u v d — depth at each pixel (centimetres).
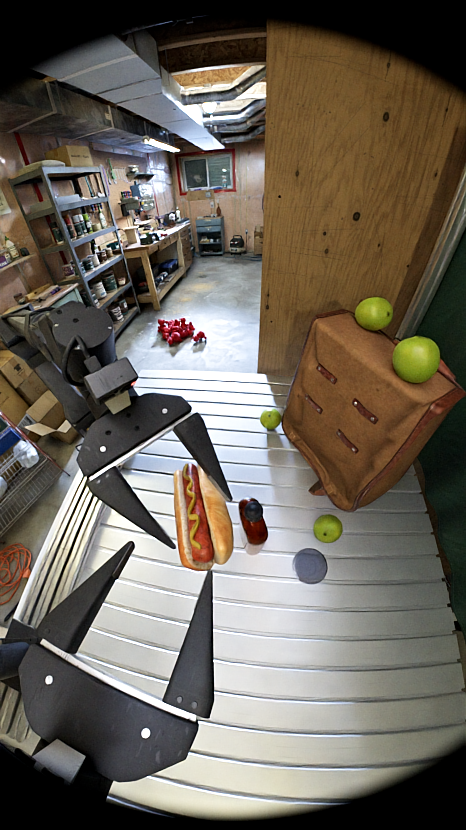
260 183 417.2
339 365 42.3
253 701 32.1
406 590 42.3
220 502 26.6
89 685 11.6
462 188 35.3
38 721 9.2
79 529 52.8
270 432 73.4
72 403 53.1
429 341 27.5
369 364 36.5
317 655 36.6
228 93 134.2
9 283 157.3
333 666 35.0
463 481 44.4
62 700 10.5
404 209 51.0
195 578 47.8
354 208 54.0
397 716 27.5
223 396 84.3
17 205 144.3
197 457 26.9
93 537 53.0
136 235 272.2
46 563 46.4
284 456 67.5
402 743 24.3
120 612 42.9
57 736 8.8
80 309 21.0
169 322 272.0
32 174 125.6
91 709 10.5
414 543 48.7
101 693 11.3
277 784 22.7
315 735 27.5
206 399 83.7
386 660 34.3
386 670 33.1
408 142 38.7
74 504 56.4
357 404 40.5
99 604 17.3
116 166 244.7
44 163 126.5
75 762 7.4
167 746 9.5
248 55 104.0
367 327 40.5
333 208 55.1
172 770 24.4
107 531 54.8
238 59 105.7
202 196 447.5
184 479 30.3
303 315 83.5
